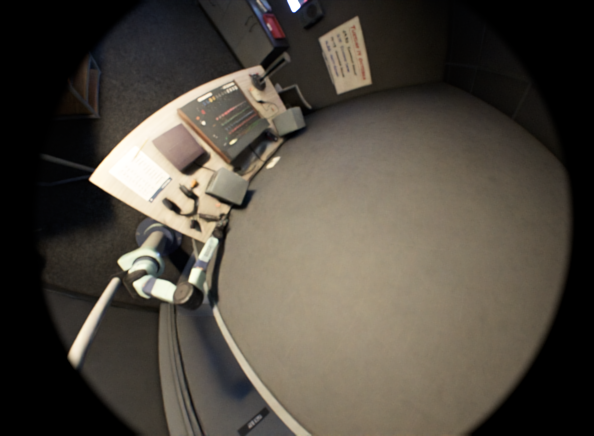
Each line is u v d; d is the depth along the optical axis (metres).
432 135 0.352
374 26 0.461
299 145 0.951
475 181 0.193
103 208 0.415
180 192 0.581
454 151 0.267
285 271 0.374
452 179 0.240
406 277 0.211
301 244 0.403
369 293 0.234
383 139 0.492
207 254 0.503
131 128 0.471
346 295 0.256
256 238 0.539
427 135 0.367
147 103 0.498
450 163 0.262
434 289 0.166
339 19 0.501
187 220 0.642
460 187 0.217
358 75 0.986
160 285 0.309
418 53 0.493
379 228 0.303
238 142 0.719
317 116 1.369
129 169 0.323
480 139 0.213
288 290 0.333
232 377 0.567
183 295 0.300
